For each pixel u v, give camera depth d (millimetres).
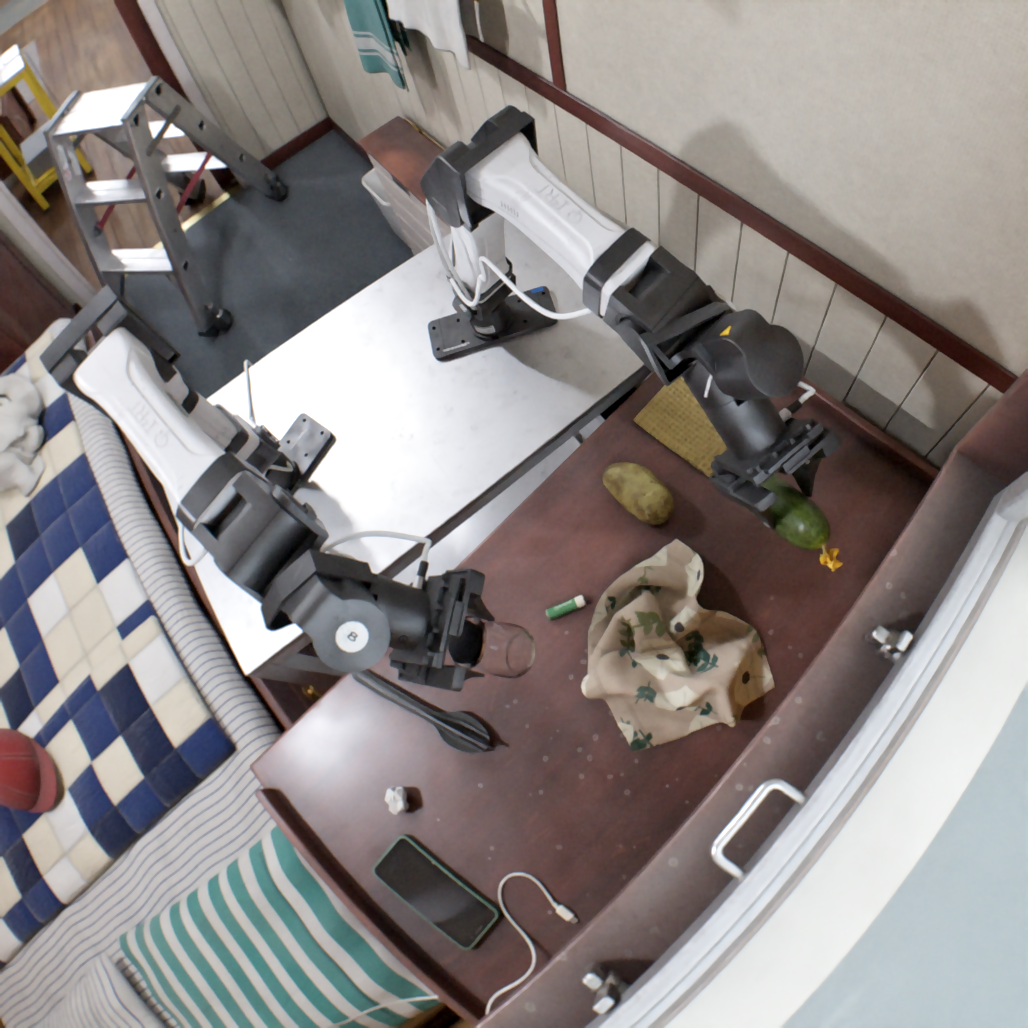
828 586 756
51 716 642
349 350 901
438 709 625
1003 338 744
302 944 506
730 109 819
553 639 695
